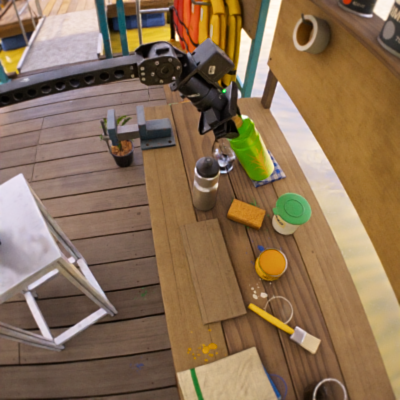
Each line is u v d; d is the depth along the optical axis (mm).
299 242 873
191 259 807
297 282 799
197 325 723
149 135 1054
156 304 1563
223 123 575
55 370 1309
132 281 1630
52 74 454
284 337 709
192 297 766
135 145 2232
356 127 653
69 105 2499
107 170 2080
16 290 757
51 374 1294
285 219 803
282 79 984
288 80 944
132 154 2053
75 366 1335
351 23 440
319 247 865
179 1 1820
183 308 747
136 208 1912
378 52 395
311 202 960
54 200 1913
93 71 458
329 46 684
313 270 821
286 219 803
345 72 648
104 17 2456
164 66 475
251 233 885
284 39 906
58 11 3901
